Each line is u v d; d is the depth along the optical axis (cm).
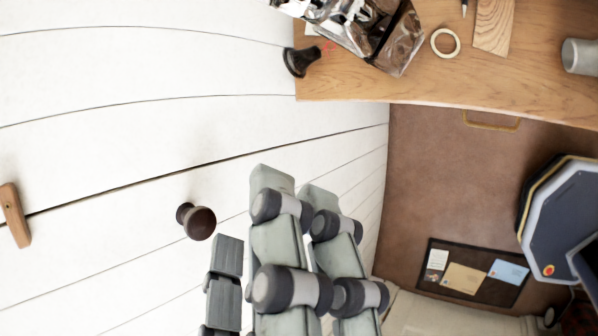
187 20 24.9
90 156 19.2
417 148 95.6
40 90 13.2
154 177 27.0
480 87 21.0
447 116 82.7
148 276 25.9
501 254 71.7
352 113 66.8
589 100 10.0
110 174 21.3
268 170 10.7
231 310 10.5
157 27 22.3
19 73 10.8
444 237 93.0
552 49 12.2
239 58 33.0
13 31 8.9
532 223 46.6
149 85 23.4
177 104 26.9
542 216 43.4
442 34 22.3
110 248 21.6
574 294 36.7
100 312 19.8
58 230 16.4
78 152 18.0
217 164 33.4
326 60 34.9
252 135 37.9
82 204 18.8
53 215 15.9
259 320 5.3
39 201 14.5
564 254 36.2
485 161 74.5
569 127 42.7
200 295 33.2
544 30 12.2
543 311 52.1
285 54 33.4
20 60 10.6
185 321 30.9
